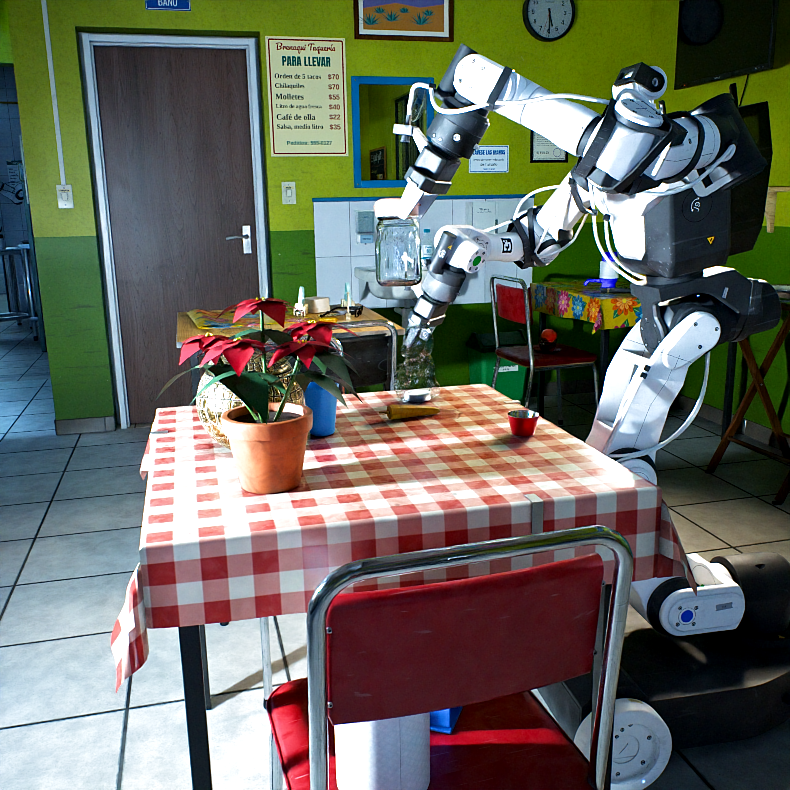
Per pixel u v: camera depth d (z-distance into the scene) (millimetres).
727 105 1422
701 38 3992
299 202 4437
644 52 4730
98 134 4148
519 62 4563
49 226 4156
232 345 1174
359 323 2538
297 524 1174
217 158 4362
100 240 4348
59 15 3959
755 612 1893
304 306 3272
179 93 4245
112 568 2770
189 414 1798
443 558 868
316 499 1271
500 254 1955
